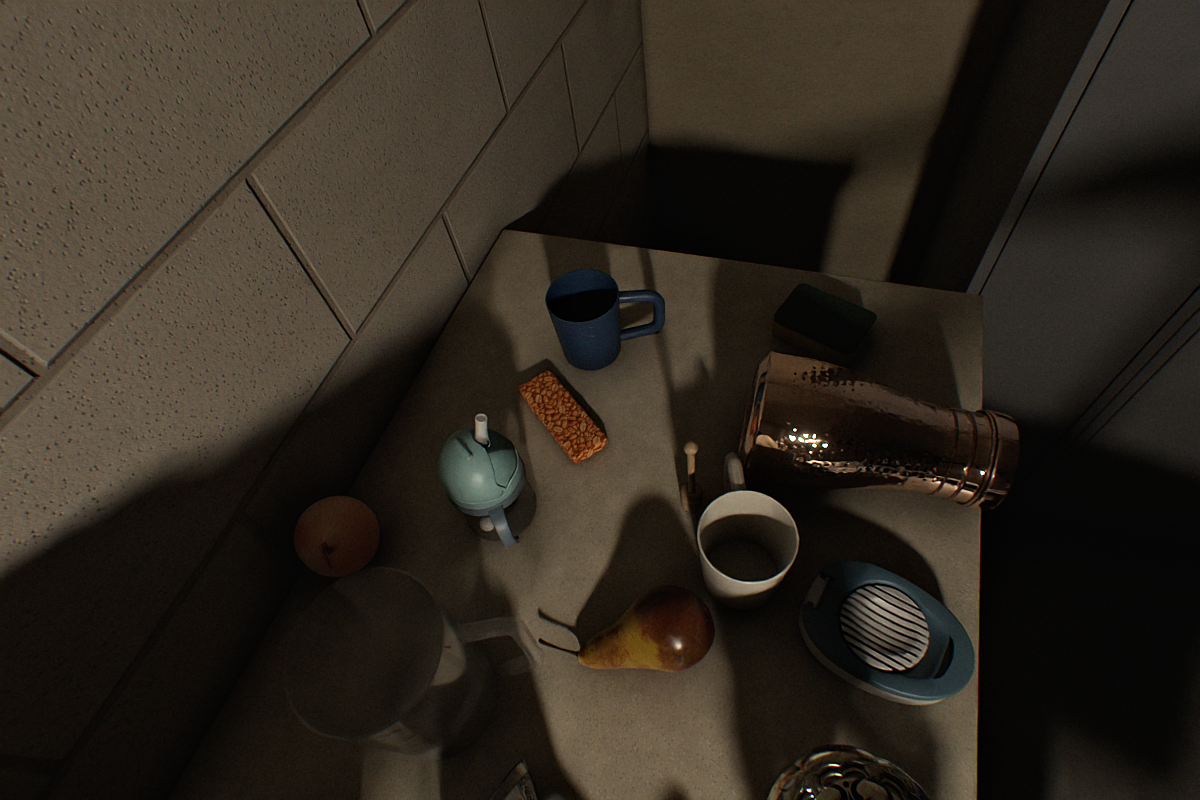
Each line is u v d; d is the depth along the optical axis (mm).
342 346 643
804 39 1231
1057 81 788
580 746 520
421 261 743
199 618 538
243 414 541
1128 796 1153
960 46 1152
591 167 1201
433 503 669
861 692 515
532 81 912
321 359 618
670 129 1488
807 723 507
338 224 603
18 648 407
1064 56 782
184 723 545
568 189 1117
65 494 415
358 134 604
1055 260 935
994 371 1149
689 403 698
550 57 950
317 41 536
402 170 677
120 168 408
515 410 724
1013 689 1272
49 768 442
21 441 385
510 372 757
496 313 815
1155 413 1103
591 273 712
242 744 555
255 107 492
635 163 1460
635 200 1518
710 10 1246
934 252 1378
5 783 417
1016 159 896
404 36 637
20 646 408
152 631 497
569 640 570
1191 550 1377
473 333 801
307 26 523
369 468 705
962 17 1115
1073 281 953
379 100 621
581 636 571
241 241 505
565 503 649
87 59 378
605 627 573
